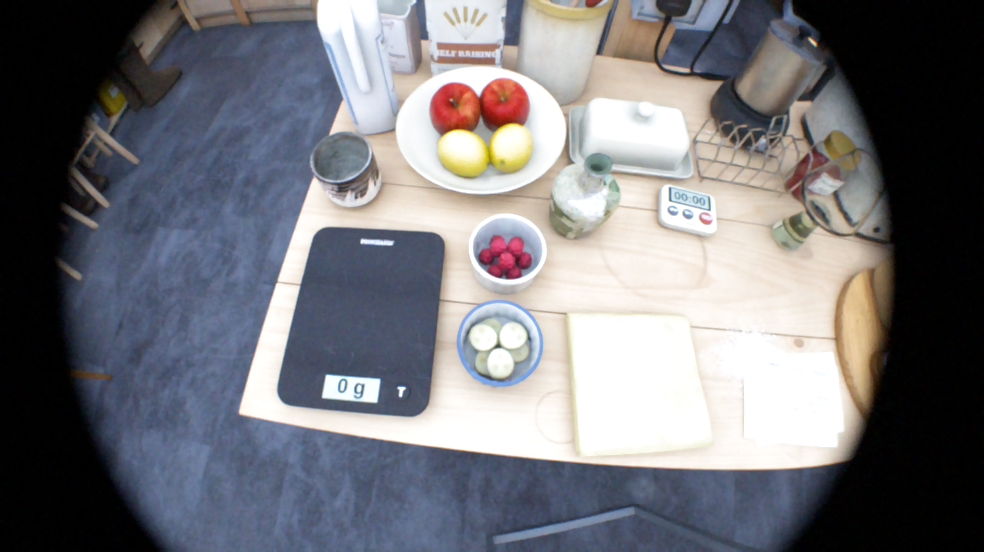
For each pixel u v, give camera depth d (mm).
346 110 566
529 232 443
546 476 1137
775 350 417
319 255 445
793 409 387
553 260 464
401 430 384
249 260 1431
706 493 1104
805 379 400
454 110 473
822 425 377
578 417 376
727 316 435
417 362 395
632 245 473
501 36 510
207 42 2027
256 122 1730
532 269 452
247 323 1328
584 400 383
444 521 1083
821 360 410
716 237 479
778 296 445
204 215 1516
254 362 410
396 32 526
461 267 459
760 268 461
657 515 933
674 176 499
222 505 1079
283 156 1640
